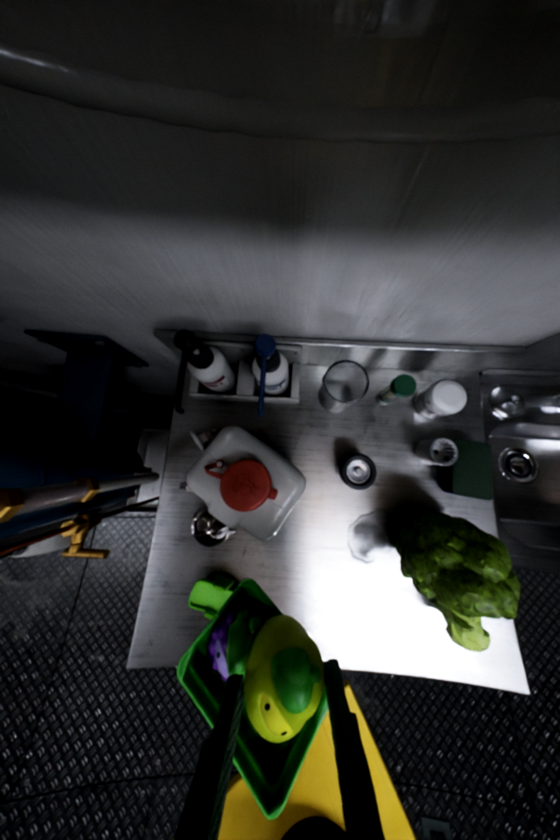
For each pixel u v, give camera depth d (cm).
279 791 19.4
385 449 44.8
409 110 14.3
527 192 18.3
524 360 44.4
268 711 16.2
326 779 43.6
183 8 12.2
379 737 112.4
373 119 14.4
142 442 84.8
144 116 15.1
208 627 21.0
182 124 15.1
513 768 112.8
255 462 25.6
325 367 47.5
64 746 110.6
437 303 29.7
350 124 14.6
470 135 15.1
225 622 20.7
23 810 108.1
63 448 38.8
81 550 37.7
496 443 62.7
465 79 13.5
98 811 107.9
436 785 110.9
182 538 41.3
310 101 14.1
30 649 115.6
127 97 14.4
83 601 118.7
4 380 77.0
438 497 43.5
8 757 110.3
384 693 114.8
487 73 13.5
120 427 87.6
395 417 46.0
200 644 21.1
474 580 28.8
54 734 111.2
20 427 55.6
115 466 46.2
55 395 95.7
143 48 13.2
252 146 15.9
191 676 20.0
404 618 40.0
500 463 61.6
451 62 13.1
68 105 15.4
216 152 16.3
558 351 40.8
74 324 39.5
